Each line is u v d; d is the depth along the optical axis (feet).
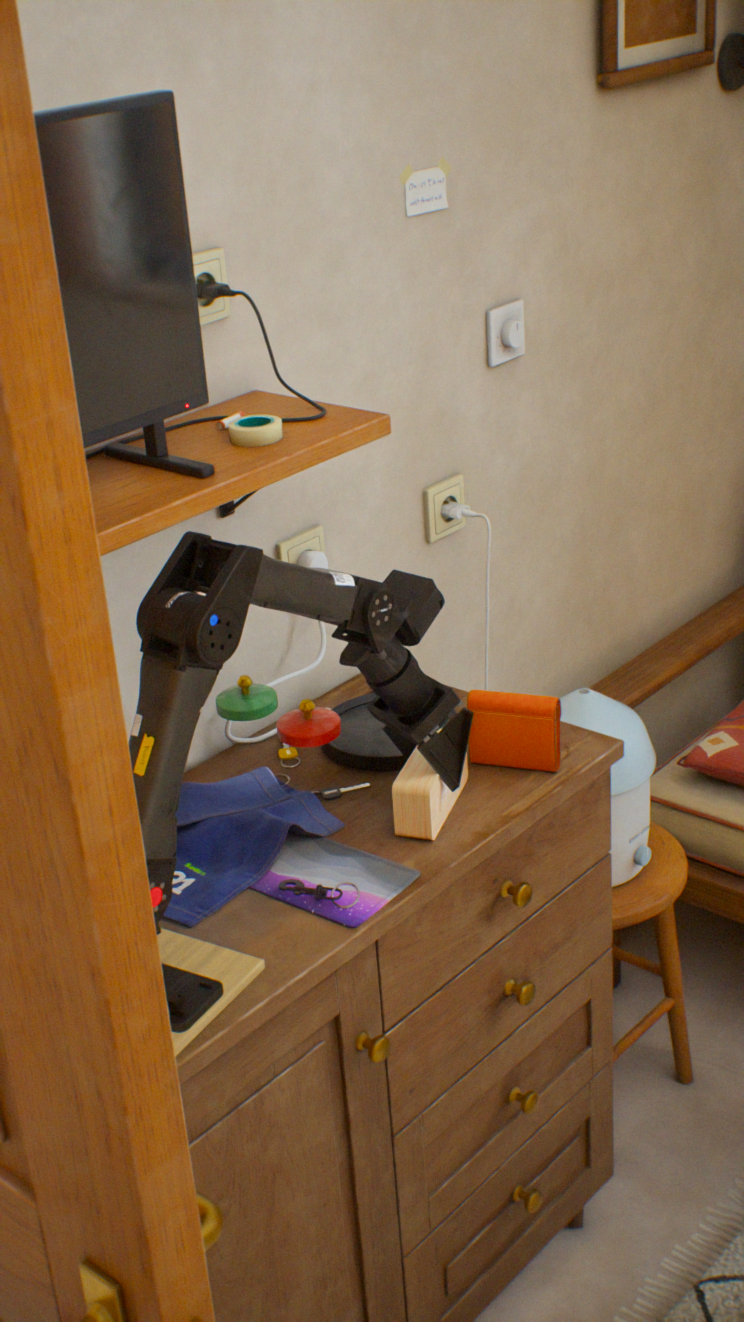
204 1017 5.132
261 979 5.356
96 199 5.168
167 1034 2.891
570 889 6.683
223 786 6.421
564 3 7.447
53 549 2.437
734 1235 7.676
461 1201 6.596
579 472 8.457
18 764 2.660
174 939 5.532
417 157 6.924
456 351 7.437
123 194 5.245
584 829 6.656
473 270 7.394
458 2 6.894
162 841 5.119
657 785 8.875
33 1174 3.214
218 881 5.879
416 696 5.965
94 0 5.494
